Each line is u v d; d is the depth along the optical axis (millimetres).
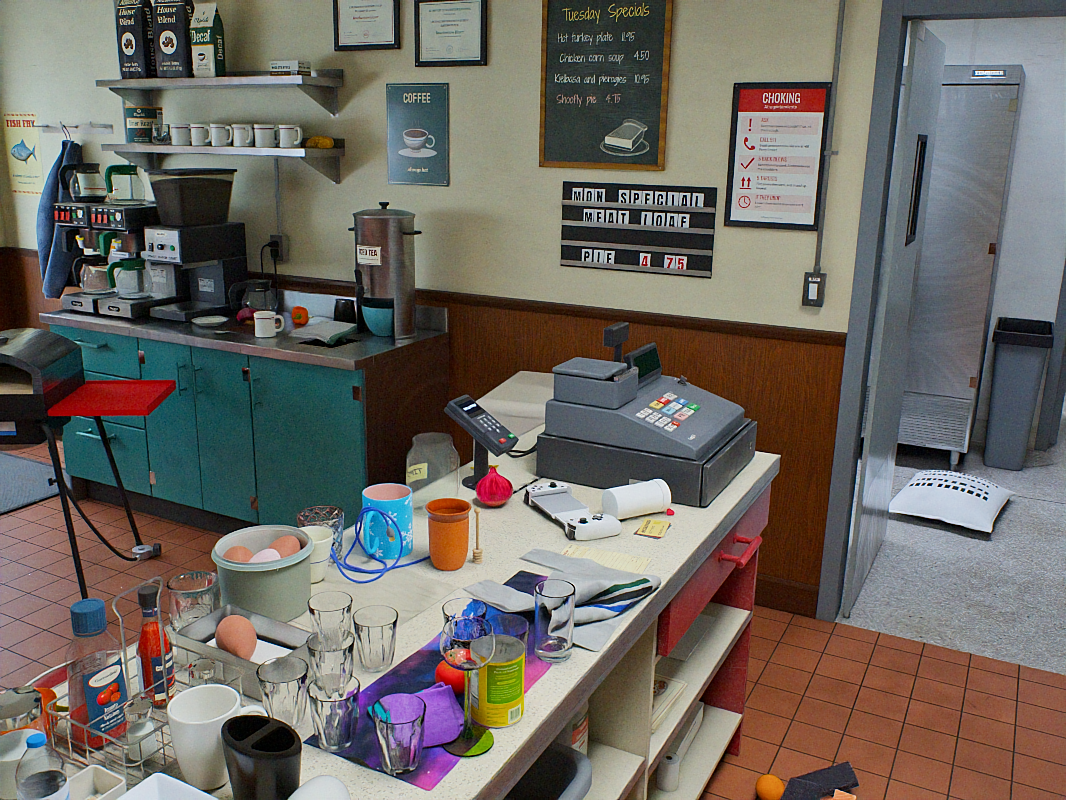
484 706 1319
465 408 2214
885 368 3465
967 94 4645
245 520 3987
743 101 3254
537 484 2159
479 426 2186
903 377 4019
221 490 4013
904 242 3438
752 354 3453
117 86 4262
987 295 4806
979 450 5563
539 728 1327
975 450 5562
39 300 5262
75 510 4441
